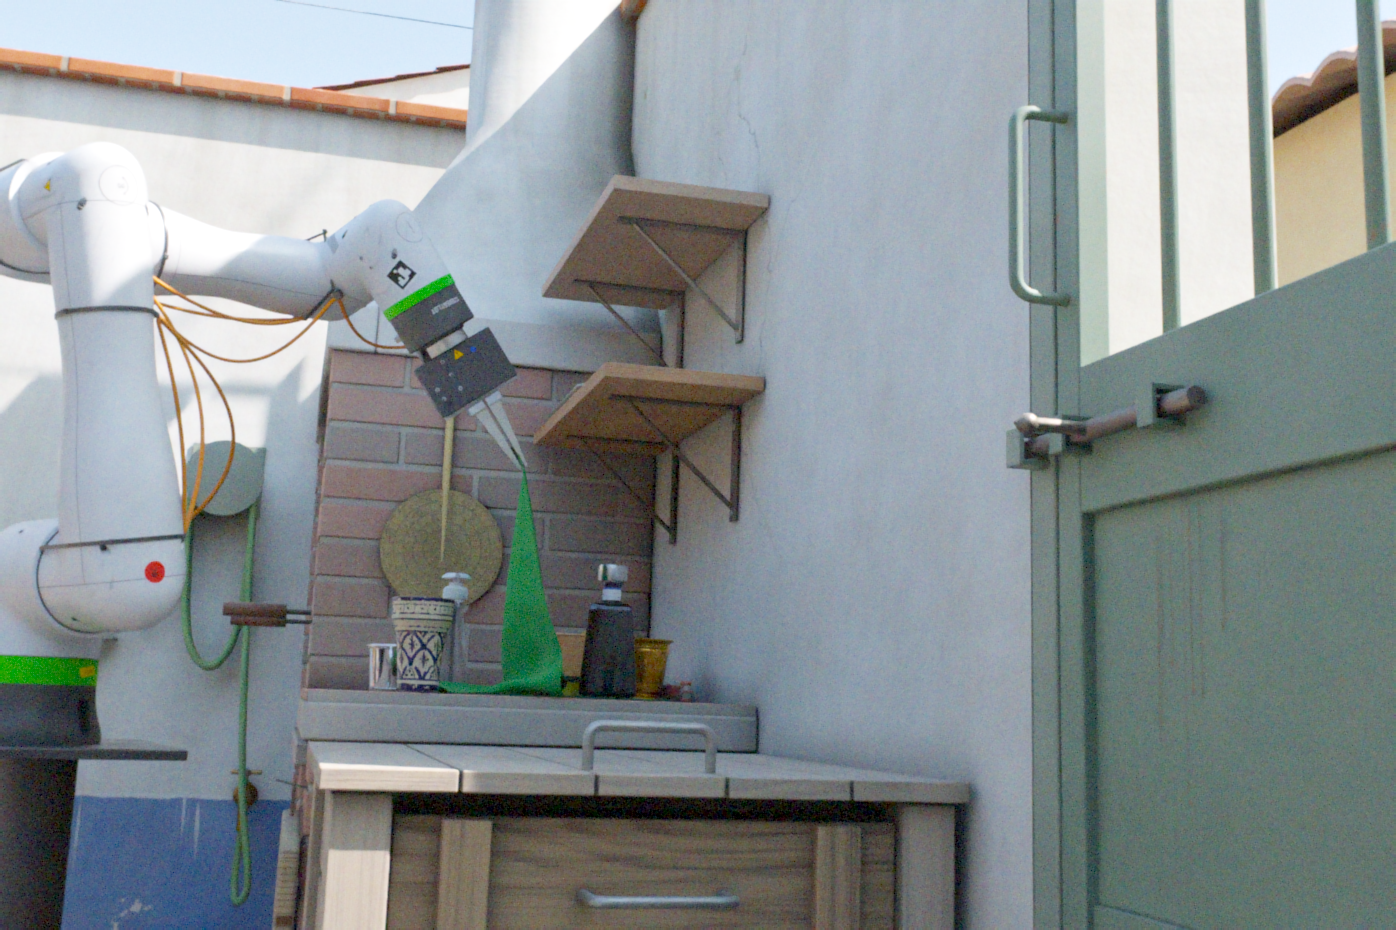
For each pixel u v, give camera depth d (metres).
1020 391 1.273
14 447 3.271
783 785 1.244
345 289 1.945
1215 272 1.324
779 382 1.925
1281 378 0.934
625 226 2.127
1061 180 1.234
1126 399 1.109
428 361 1.935
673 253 2.247
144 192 1.578
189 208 3.453
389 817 1.173
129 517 1.512
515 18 2.967
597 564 2.495
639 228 2.094
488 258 2.626
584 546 2.493
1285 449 0.925
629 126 2.992
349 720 1.764
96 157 1.533
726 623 2.071
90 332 1.525
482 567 2.430
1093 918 1.110
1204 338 1.018
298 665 3.351
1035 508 1.230
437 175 3.619
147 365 1.559
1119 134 1.321
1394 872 0.823
